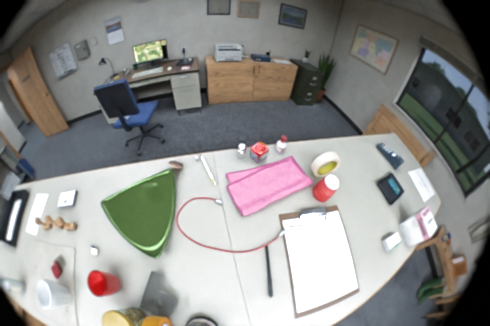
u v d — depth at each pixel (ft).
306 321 0.806
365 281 0.954
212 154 1.930
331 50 7.870
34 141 6.339
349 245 1.227
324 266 1.121
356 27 5.166
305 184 1.645
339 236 1.300
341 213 1.476
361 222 1.389
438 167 2.901
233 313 0.892
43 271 0.634
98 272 0.795
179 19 5.468
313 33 6.962
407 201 1.519
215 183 1.650
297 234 1.339
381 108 5.140
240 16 5.949
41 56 3.118
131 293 0.884
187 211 1.459
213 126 7.162
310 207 1.531
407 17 2.026
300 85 8.108
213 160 1.872
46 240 0.899
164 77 5.725
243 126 7.255
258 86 7.951
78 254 0.964
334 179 1.436
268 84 7.944
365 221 1.392
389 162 2.010
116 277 0.896
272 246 1.280
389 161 2.006
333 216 1.446
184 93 6.597
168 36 6.040
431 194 1.550
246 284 1.061
